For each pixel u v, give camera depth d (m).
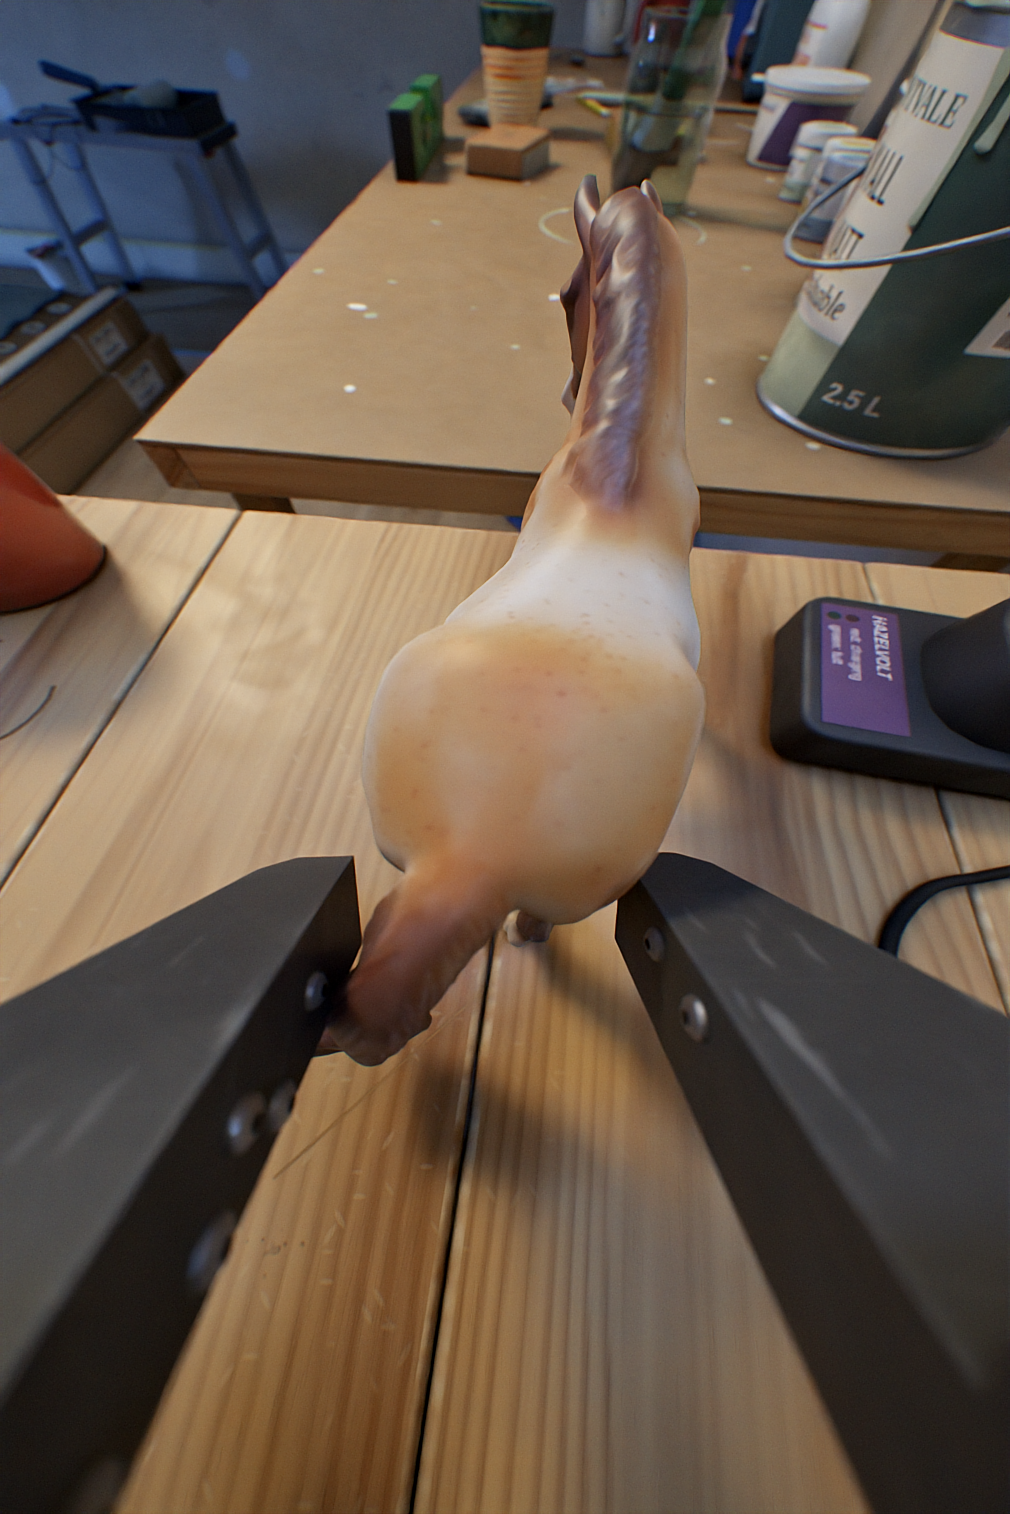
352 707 0.204
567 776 0.062
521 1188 0.131
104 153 1.743
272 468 0.287
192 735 0.195
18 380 1.198
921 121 0.202
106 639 0.217
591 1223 0.128
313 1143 0.134
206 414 0.291
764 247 0.465
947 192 0.204
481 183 0.530
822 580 0.253
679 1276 0.124
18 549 0.200
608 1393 0.114
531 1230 0.127
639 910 0.084
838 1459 0.110
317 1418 0.110
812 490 0.276
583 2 1.374
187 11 1.444
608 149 0.618
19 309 1.370
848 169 0.428
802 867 0.178
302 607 0.231
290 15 1.436
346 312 0.364
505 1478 0.107
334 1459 0.108
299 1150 0.133
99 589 0.232
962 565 0.337
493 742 0.063
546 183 0.539
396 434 0.288
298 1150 0.133
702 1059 0.059
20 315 1.355
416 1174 0.132
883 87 0.668
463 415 0.301
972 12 0.181
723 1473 0.109
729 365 0.345
